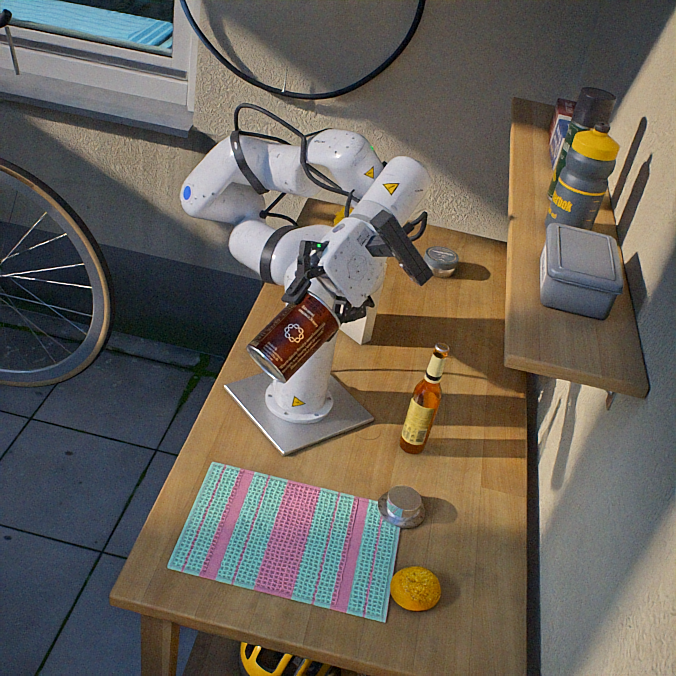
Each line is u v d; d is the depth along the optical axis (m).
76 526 2.210
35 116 2.491
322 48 2.216
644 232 1.195
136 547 1.238
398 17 2.133
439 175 2.357
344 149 1.254
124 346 2.852
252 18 2.205
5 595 2.010
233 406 1.523
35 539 2.156
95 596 2.047
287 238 1.440
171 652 1.291
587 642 1.016
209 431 1.461
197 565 1.225
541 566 1.336
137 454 2.455
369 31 2.167
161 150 2.477
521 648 1.194
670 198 1.106
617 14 1.790
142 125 2.398
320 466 1.432
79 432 2.491
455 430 1.561
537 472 1.535
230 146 1.425
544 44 2.102
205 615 1.162
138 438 2.508
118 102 2.455
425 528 1.353
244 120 2.374
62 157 2.553
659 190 1.166
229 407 1.519
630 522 0.967
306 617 1.184
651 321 1.067
